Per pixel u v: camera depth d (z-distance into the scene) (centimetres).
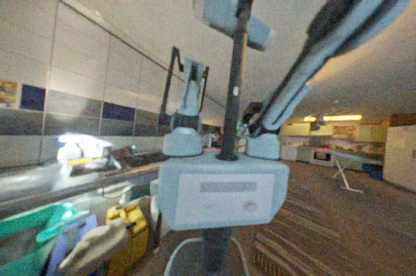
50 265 40.4
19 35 45.2
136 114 86.8
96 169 60.9
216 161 26.2
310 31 17.2
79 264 40.7
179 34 70.2
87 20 60.5
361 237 83.8
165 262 59.7
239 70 29.4
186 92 33.0
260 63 92.7
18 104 46.5
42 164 48.7
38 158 51.7
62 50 54.5
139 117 89.0
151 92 95.5
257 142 34.2
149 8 56.3
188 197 22.3
